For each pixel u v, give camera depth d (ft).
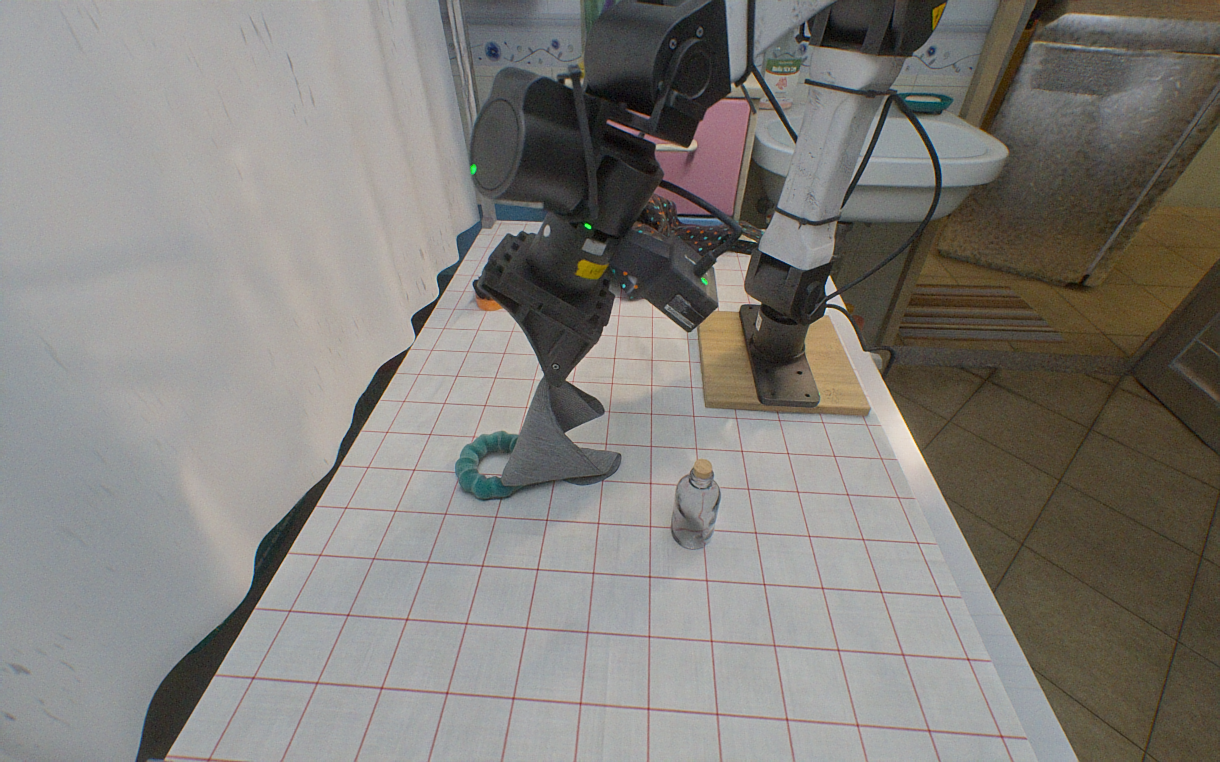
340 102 1.702
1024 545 4.162
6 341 0.856
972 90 3.931
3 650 0.903
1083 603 3.800
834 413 1.954
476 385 2.082
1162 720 3.231
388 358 2.200
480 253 2.951
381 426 1.905
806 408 1.946
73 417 0.963
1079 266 6.991
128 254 1.079
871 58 1.363
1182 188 9.282
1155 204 6.275
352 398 1.967
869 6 1.318
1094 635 3.625
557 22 4.000
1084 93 6.079
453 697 1.227
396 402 2.003
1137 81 5.790
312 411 1.649
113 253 1.051
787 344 2.017
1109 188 6.399
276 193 1.506
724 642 1.326
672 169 3.281
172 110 1.132
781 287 1.806
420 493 1.677
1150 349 5.689
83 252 1.000
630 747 1.153
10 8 0.852
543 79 0.859
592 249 1.144
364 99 1.916
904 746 1.157
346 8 1.760
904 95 4.105
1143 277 7.489
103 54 0.976
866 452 1.820
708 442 1.852
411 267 2.372
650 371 2.154
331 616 1.372
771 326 1.995
